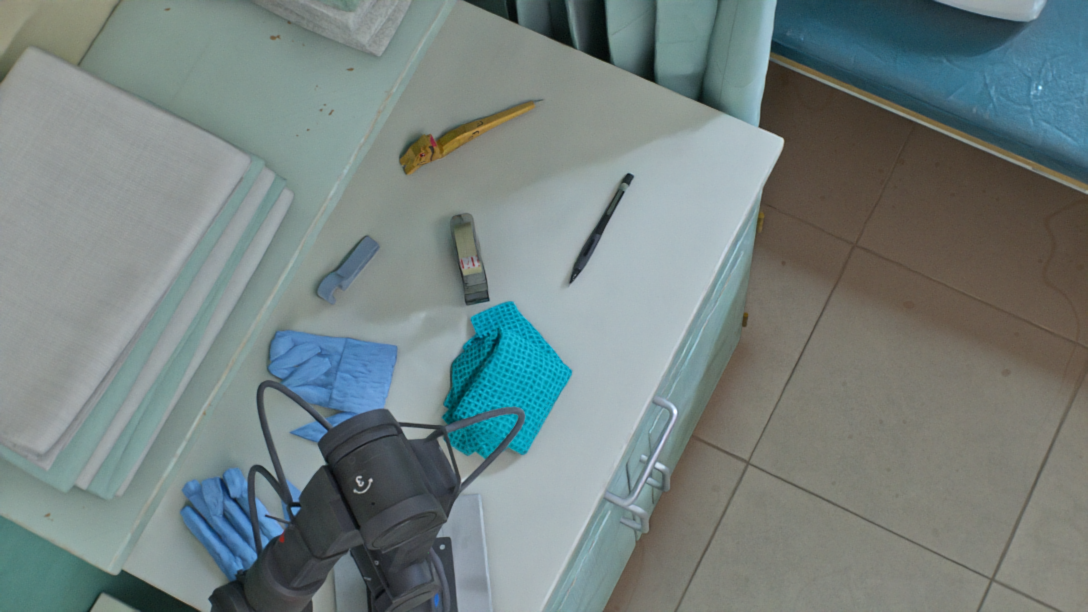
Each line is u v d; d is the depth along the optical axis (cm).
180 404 116.1
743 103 175.2
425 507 120.0
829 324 255.4
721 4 162.0
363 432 121.4
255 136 122.4
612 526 195.5
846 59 193.5
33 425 101.9
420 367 169.0
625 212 172.9
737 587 243.5
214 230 108.8
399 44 124.0
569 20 174.6
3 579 153.7
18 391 103.7
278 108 123.0
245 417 168.7
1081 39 192.1
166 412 114.2
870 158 263.8
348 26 117.7
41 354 104.5
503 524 163.2
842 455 248.7
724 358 234.0
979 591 240.8
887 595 241.6
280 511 165.2
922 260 257.7
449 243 173.2
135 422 110.7
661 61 176.6
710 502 247.9
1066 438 247.1
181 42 125.4
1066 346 251.6
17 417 102.6
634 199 173.3
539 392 163.3
